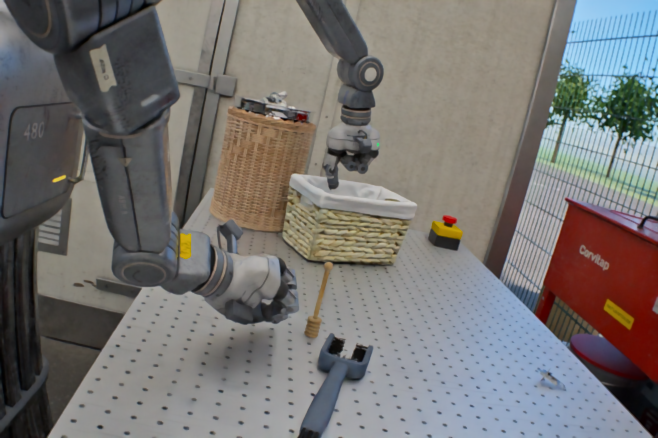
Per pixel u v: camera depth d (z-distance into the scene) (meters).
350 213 1.060
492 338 0.889
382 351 0.756
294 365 0.664
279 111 1.133
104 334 1.805
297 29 1.592
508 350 0.853
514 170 1.728
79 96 0.364
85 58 0.328
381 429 0.568
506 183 1.755
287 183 1.195
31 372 0.773
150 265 0.531
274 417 0.548
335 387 0.599
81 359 1.742
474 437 0.587
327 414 0.546
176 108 1.625
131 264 0.527
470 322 0.940
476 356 0.805
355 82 0.992
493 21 1.613
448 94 1.668
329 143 1.062
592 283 1.422
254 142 1.148
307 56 1.616
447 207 1.765
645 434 0.655
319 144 1.681
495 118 1.696
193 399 0.548
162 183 0.444
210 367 0.613
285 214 1.229
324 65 1.626
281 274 0.656
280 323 0.771
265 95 1.640
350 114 1.034
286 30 1.591
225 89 1.612
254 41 1.595
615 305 1.299
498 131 1.707
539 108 1.678
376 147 1.074
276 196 1.188
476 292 1.117
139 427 0.478
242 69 1.615
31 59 0.553
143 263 0.527
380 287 1.016
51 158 0.650
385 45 1.619
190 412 0.524
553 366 0.825
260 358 0.661
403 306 0.946
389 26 1.604
